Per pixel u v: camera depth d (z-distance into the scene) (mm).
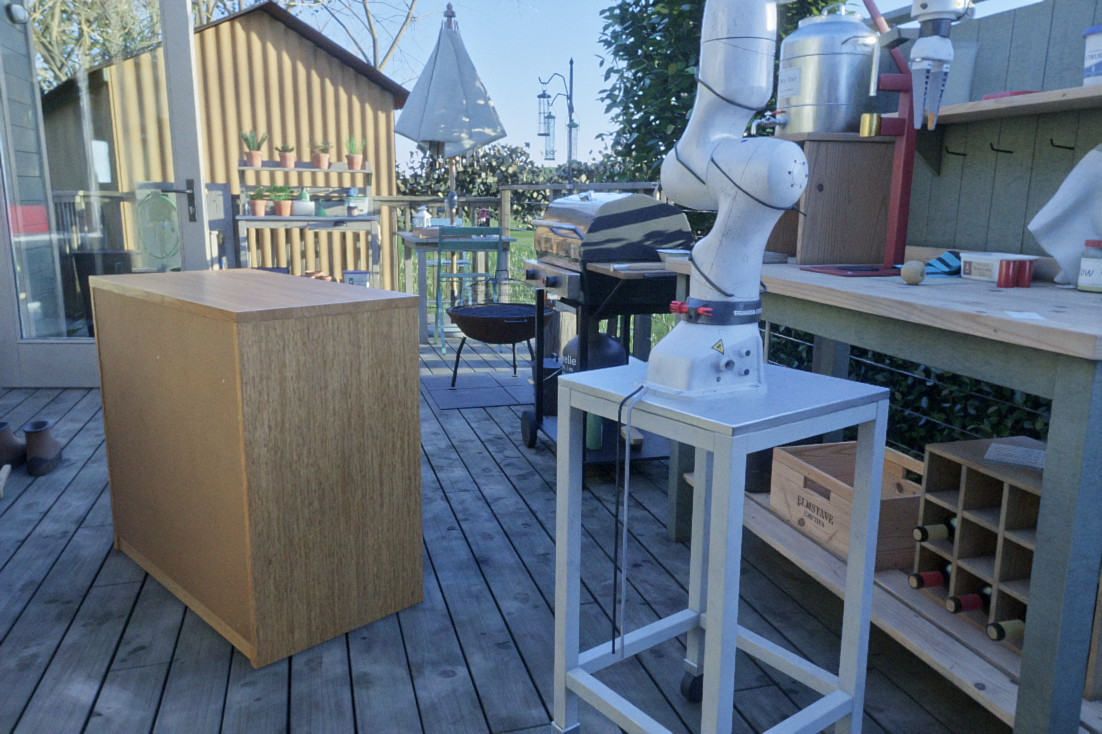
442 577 2304
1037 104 1696
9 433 3138
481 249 5824
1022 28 1919
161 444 2109
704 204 1327
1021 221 1939
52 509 2771
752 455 2330
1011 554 1577
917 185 2252
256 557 1818
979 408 2986
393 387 2004
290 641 1908
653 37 4949
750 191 1231
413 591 2141
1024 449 1712
